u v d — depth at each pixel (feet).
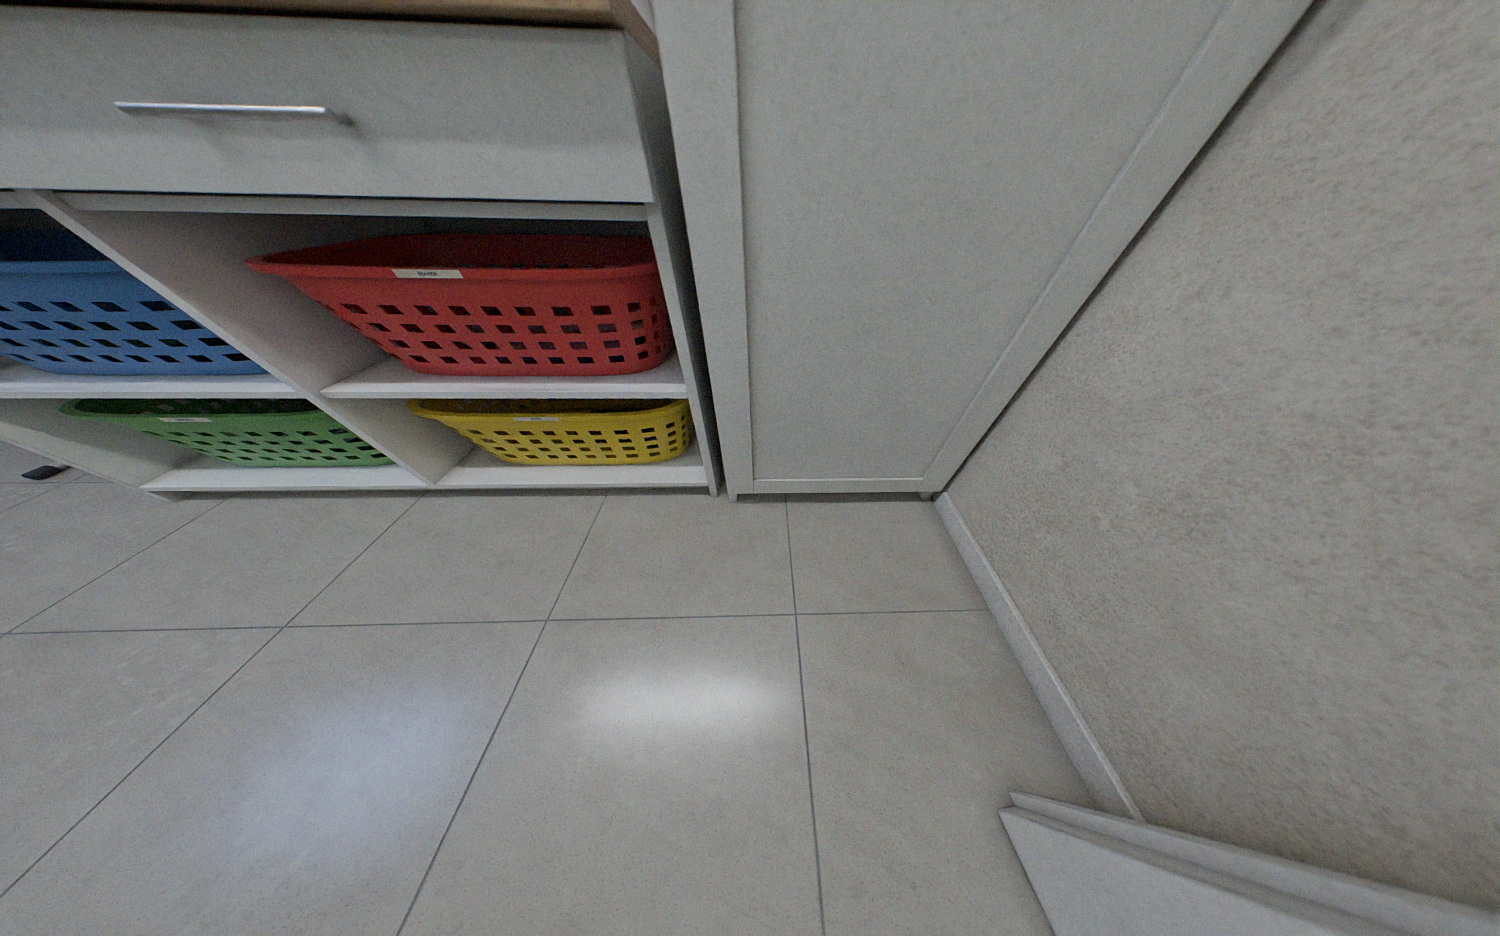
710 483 2.860
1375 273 0.861
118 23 0.925
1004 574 2.189
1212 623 1.181
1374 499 0.866
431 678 1.908
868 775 1.631
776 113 1.072
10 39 0.940
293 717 1.761
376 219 2.361
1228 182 1.128
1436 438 0.786
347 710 1.788
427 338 1.950
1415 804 0.816
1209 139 1.174
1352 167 0.893
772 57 0.982
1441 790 0.785
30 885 1.337
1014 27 0.952
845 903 1.341
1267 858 0.779
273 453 2.702
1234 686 1.127
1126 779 1.467
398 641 2.054
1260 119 1.055
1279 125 1.017
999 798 1.579
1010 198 1.266
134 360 2.033
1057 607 1.799
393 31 0.948
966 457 2.578
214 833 1.450
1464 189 0.752
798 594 2.335
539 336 1.956
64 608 2.167
